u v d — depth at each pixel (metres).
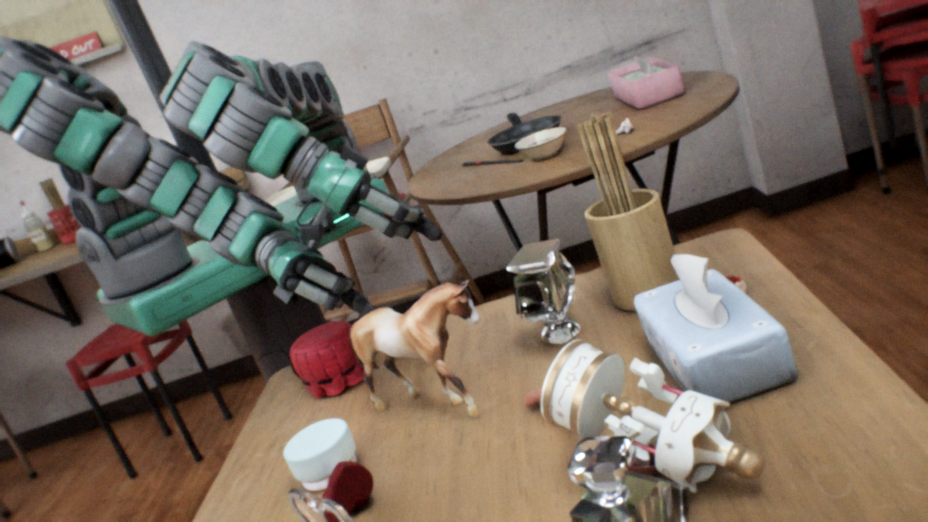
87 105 1.090
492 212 3.193
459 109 3.070
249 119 0.920
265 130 0.926
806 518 0.608
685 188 3.192
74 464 3.123
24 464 3.106
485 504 0.750
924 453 0.631
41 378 3.333
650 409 0.803
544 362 0.965
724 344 0.751
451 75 3.032
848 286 2.410
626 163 1.881
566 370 0.702
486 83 3.045
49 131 1.079
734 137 3.139
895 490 0.606
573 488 0.729
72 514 2.739
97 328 3.279
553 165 1.829
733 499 0.651
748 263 1.032
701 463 0.655
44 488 3.012
